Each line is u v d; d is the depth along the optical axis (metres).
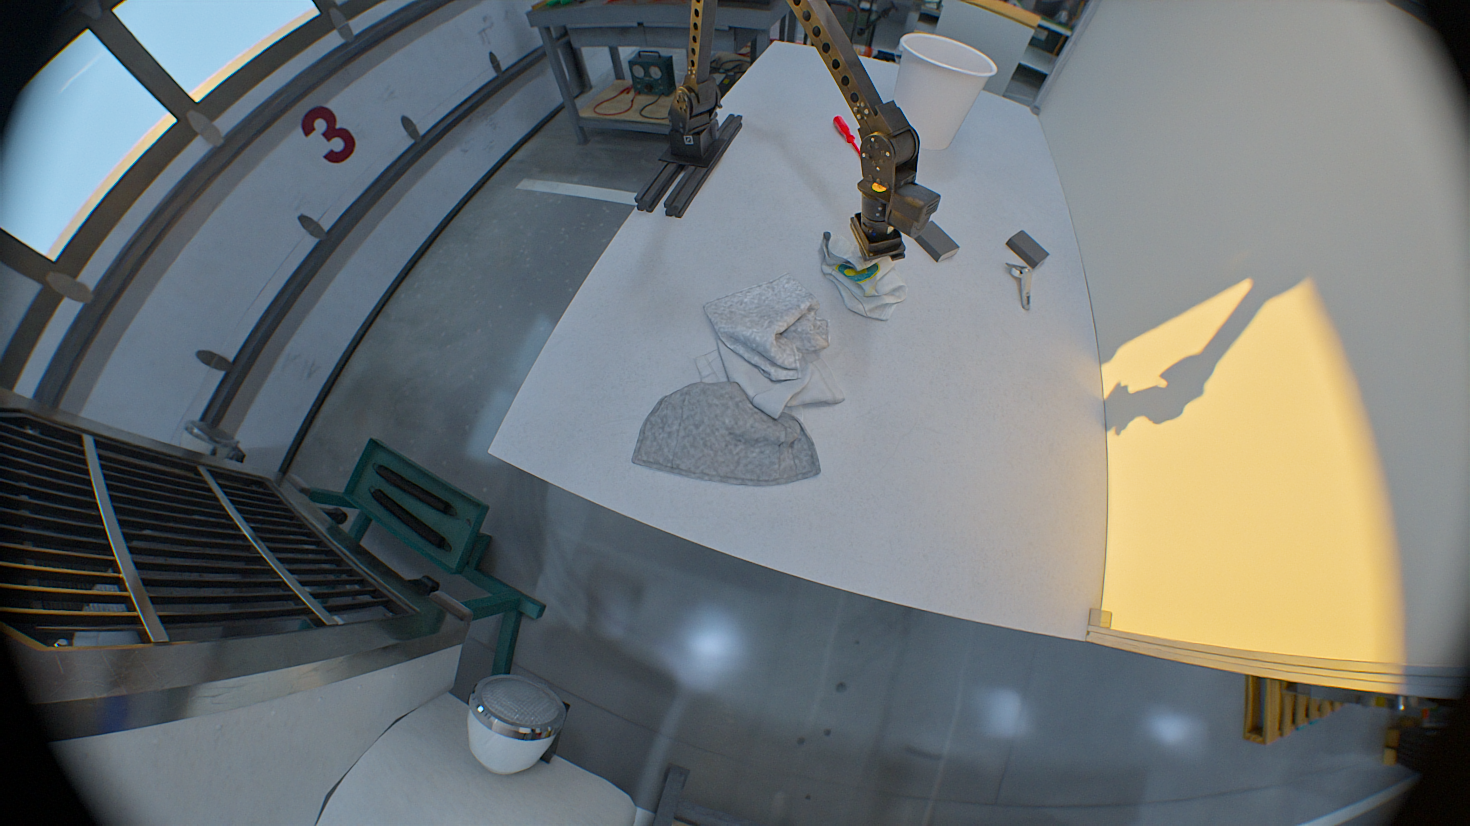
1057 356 0.680
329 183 1.191
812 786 0.944
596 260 1.803
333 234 1.283
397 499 1.083
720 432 0.587
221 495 0.567
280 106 0.830
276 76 0.779
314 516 0.814
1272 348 0.300
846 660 1.124
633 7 1.327
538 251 1.840
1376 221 0.152
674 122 0.768
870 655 1.129
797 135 0.957
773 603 1.208
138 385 0.621
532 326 1.649
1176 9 0.430
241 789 0.199
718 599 1.213
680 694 1.078
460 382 1.533
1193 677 0.958
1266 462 0.284
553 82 2.252
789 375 0.631
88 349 0.432
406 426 1.443
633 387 0.647
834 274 0.725
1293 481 0.242
